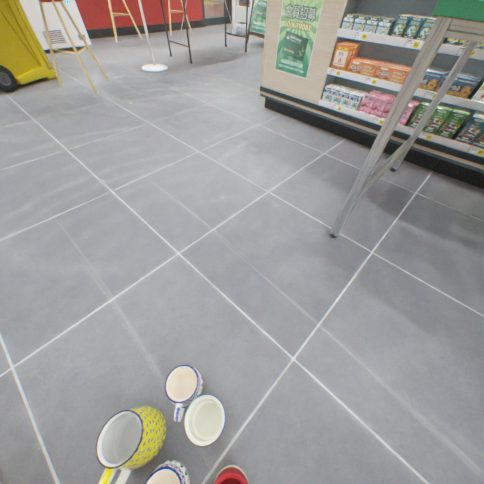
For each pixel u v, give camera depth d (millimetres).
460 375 723
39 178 1293
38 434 602
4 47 1972
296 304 857
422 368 731
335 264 980
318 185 1339
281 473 569
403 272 965
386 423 639
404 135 1428
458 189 1358
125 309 821
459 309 866
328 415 644
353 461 588
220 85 2426
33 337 751
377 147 734
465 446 616
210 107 2035
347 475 571
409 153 1512
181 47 3470
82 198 1198
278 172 1411
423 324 823
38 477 551
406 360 744
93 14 3441
